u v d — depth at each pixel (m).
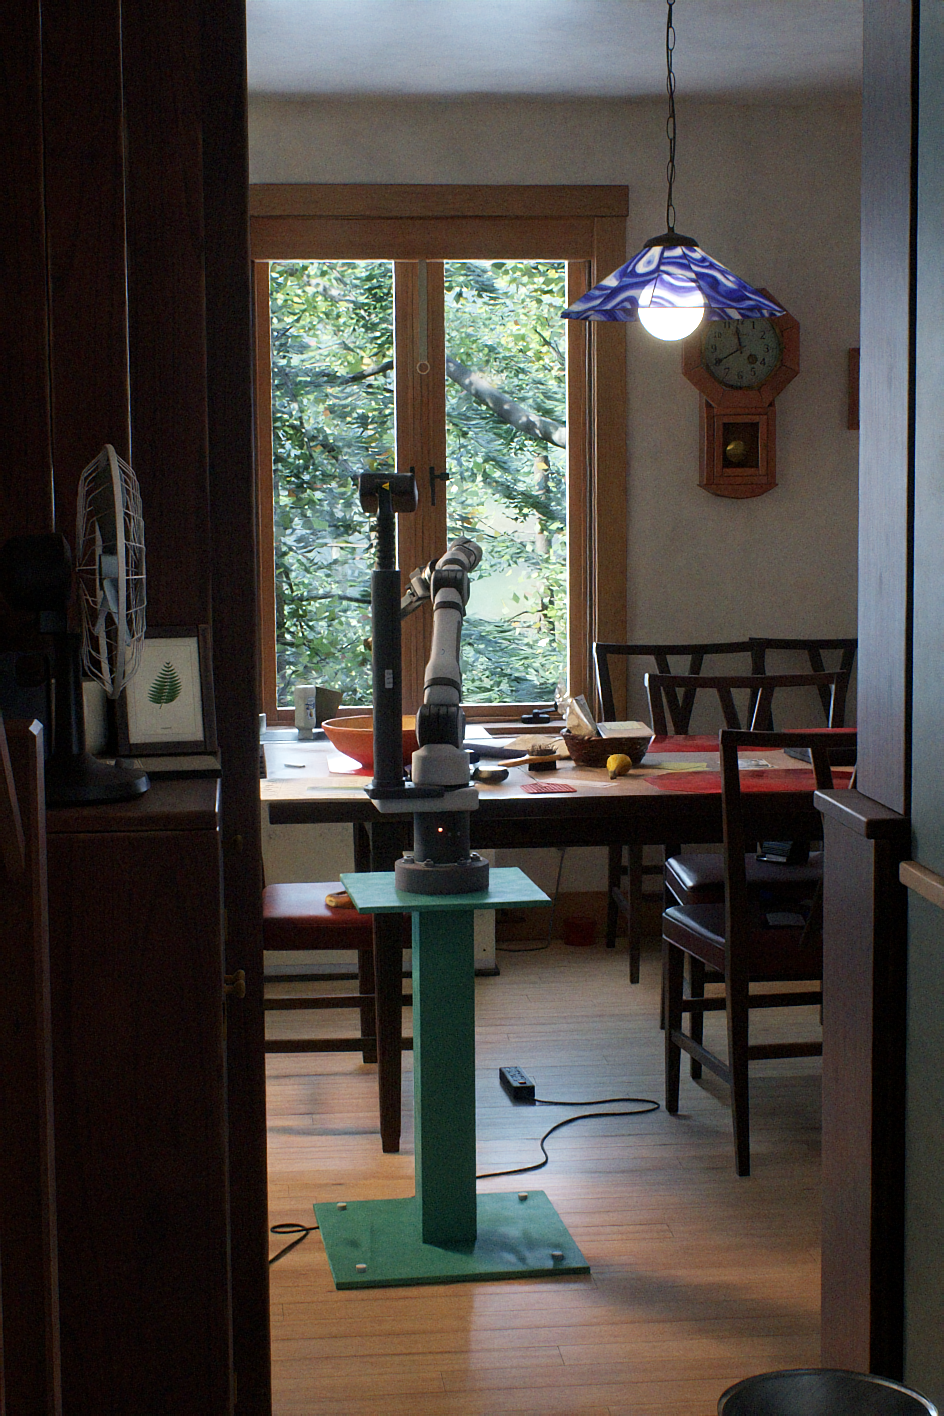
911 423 3.061
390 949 4.837
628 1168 4.768
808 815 4.901
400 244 6.801
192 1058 2.612
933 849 2.982
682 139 6.854
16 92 3.065
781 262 6.920
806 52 5.990
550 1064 5.591
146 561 3.143
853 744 4.653
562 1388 3.644
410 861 4.252
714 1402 3.585
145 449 3.128
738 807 4.662
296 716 6.499
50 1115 1.809
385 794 4.161
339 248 6.785
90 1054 2.600
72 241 3.091
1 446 3.109
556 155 6.821
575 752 5.195
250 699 3.188
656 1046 5.753
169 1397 2.649
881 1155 3.158
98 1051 2.600
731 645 6.853
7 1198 1.772
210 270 3.125
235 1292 3.270
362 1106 5.242
